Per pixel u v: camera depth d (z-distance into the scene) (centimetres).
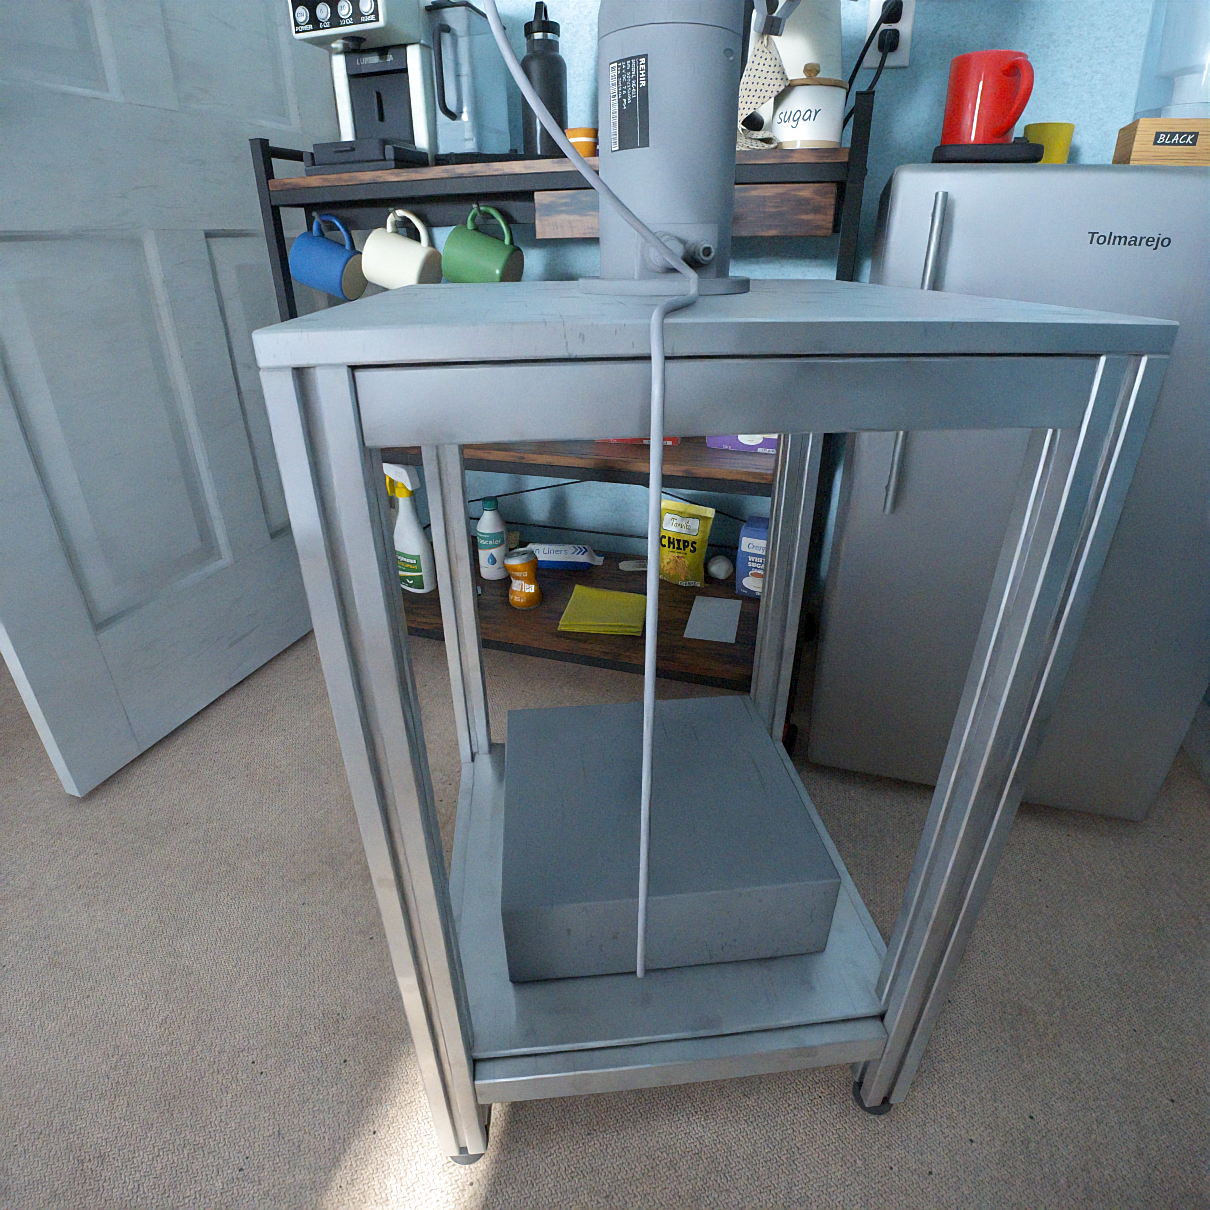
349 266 104.5
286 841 98.2
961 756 47.6
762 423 33.4
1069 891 88.4
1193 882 88.7
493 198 98.1
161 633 114.5
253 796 106.5
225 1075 69.1
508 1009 60.8
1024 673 41.7
